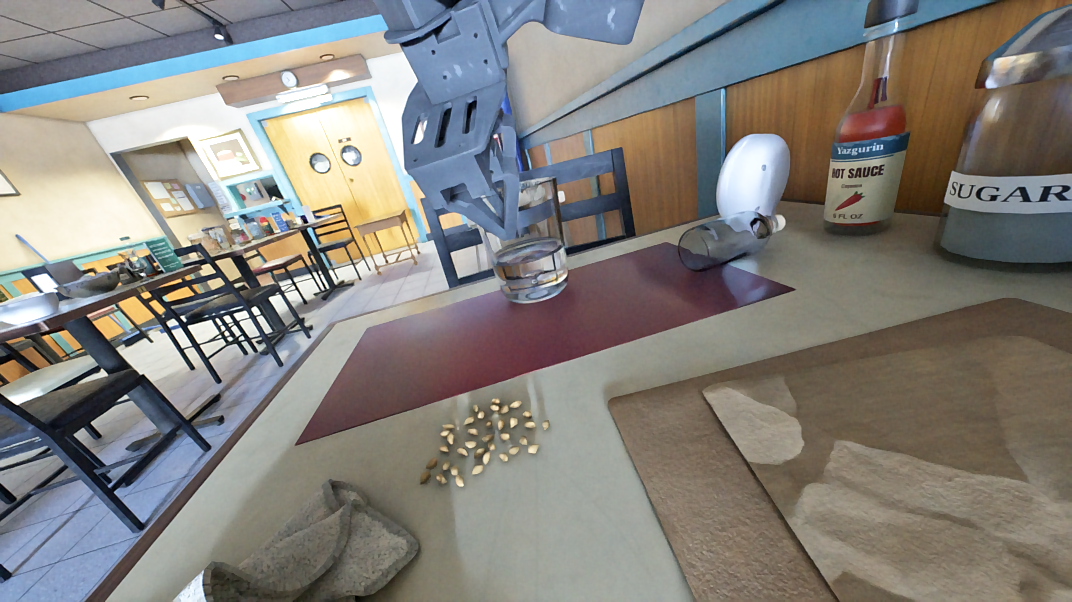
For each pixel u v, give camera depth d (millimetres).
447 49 176
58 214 3603
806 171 452
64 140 3857
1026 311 171
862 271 244
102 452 1781
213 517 175
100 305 1303
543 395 201
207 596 87
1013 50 180
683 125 666
